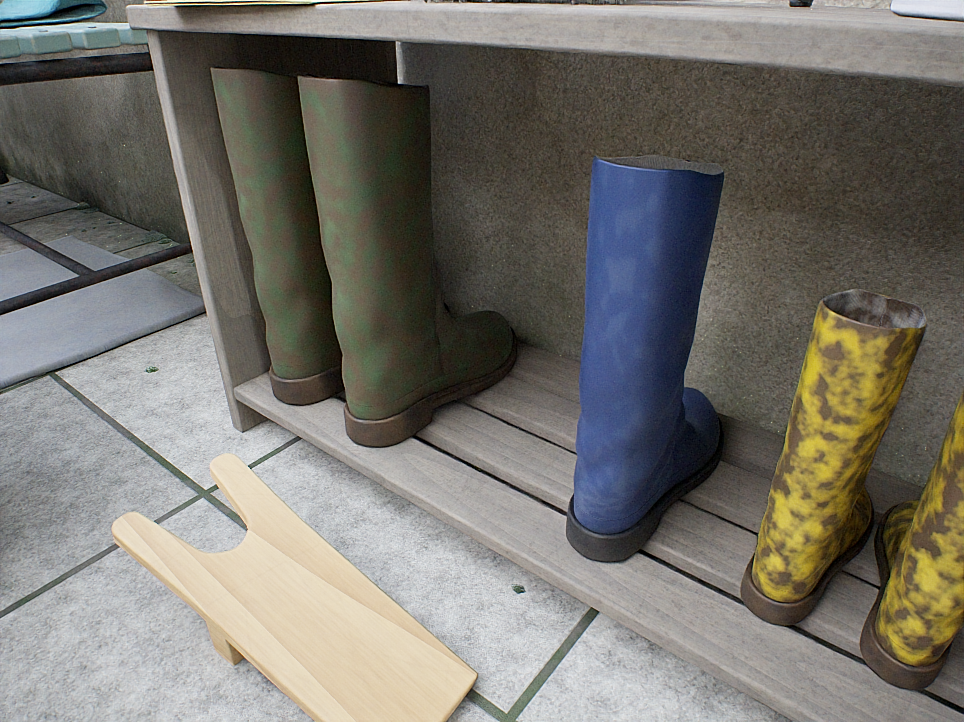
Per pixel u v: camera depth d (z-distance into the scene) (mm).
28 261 1258
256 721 476
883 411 377
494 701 491
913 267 547
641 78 629
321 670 469
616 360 431
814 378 381
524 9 333
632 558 528
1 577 589
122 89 1266
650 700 490
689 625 472
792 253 606
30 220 1508
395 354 612
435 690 477
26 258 1269
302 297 665
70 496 686
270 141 576
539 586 586
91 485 702
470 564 609
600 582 507
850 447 384
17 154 1783
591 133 685
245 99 553
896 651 416
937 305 546
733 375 694
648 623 474
